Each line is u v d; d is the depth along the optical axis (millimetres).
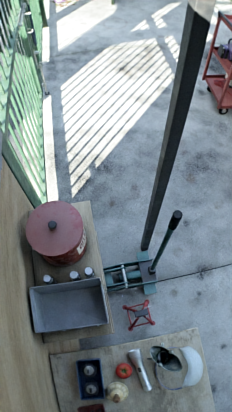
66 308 974
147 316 1852
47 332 896
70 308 975
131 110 2604
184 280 1957
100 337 1789
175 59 2964
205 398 875
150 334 1800
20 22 1629
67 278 1025
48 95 2697
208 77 2635
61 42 3112
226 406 1560
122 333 1802
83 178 2292
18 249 898
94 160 2364
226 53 2186
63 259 951
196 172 2326
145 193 2240
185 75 661
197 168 2342
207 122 2560
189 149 2422
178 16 3436
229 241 2077
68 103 2644
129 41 3108
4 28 1345
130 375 895
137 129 2506
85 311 971
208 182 2288
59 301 984
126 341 1779
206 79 2586
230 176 2315
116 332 1805
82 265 1046
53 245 896
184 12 3503
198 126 2535
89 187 2259
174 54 3007
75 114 2581
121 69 2865
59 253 887
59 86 2752
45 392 776
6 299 689
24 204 1085
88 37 3150
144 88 2737
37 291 942
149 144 2438
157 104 2642
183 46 602
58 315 963
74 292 999
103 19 3356
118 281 1954
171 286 1940
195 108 2633
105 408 864
